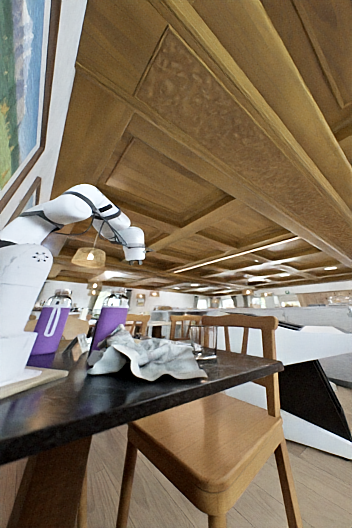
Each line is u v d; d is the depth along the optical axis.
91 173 1.771
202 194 2.457
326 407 1.032
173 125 1.264
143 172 2.092
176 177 2.161
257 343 1.318
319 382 1.090
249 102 1.126
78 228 3.399
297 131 1.367
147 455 0.504
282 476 0.565
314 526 0.618
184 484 0.407
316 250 4.178
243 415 0.626
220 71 0.982
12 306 0.281
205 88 1.063
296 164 1.579
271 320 0.793
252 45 0.936
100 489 0.739
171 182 2.243
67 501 0.336
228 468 0.408
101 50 0.913
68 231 3.017
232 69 0.995
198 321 2.112
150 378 0.288
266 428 0.555
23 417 0.178
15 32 0.422
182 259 4.781
